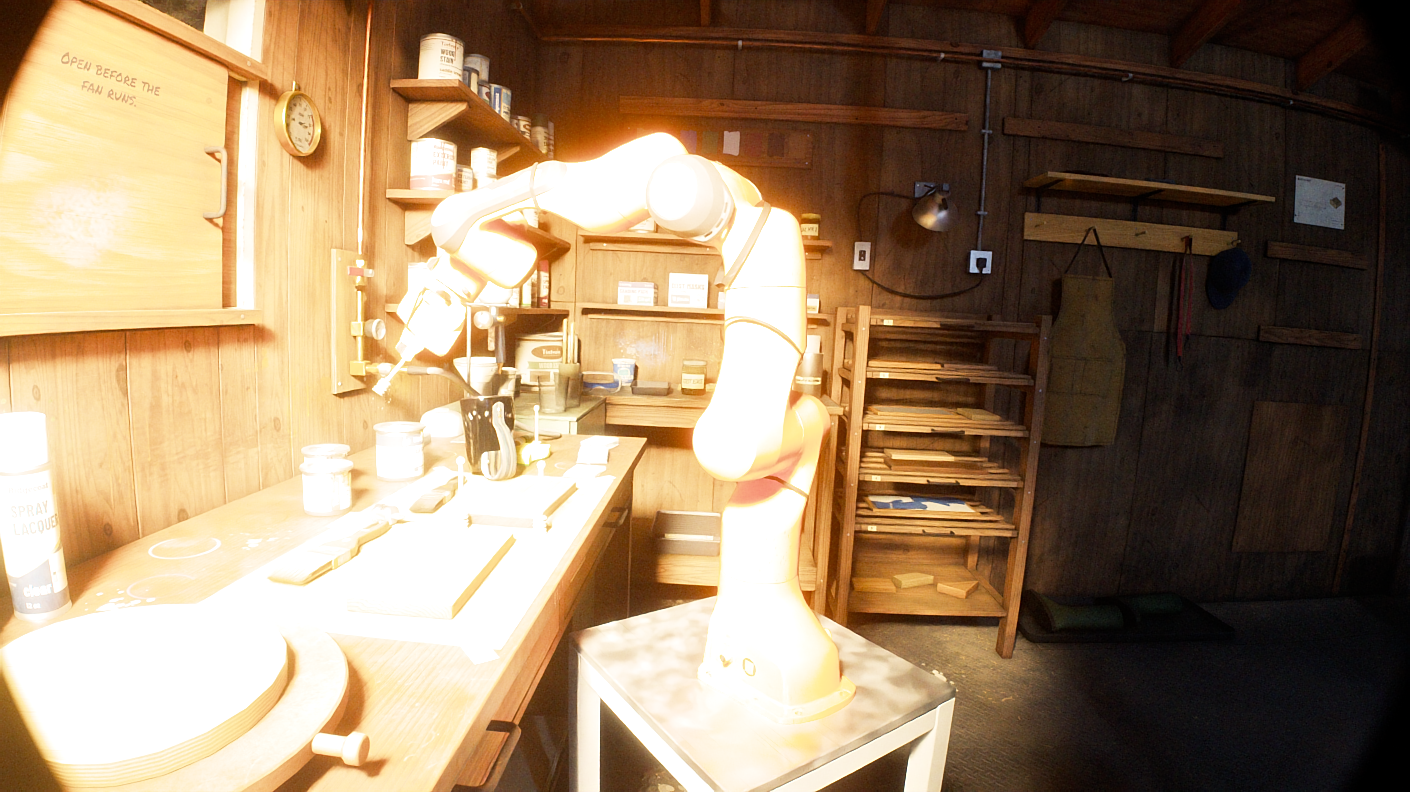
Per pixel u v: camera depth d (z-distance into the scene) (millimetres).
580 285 2699
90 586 665
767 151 2613
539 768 1330
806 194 2637
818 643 841
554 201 943
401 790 429
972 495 2692
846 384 2721
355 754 414
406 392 1673
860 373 2215
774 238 823
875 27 2507
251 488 1088
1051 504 2760
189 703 404
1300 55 2463
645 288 2571
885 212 2638
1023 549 2272
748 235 830
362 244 1355
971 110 2582
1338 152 2548
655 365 2730
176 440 910
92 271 727
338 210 1315
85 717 362
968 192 2620
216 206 944
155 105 799
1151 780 1621
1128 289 2648
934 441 2740
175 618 515
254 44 1005
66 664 416
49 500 583
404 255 1620
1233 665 2222
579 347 2728
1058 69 2553
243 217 1030
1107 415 2636
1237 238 2610
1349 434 2692
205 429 971
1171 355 2675
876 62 2570
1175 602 2611
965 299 2670
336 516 992
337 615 676
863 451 2603
